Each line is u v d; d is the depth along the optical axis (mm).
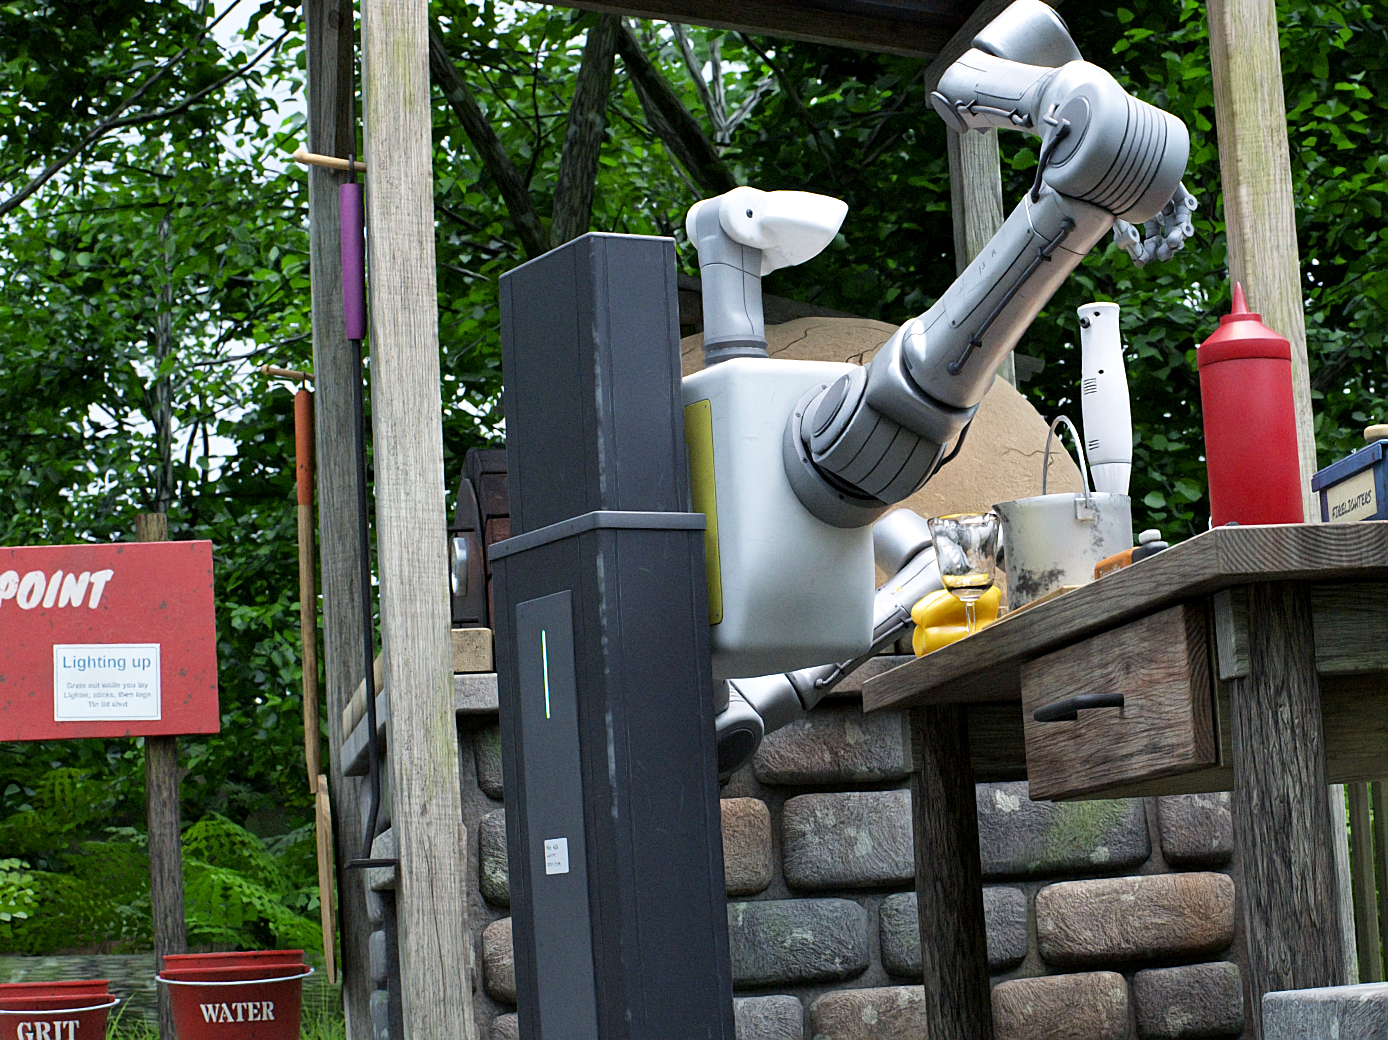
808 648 2977
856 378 2887
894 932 3740
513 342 3061
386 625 3495
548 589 2950
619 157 37384
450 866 3467
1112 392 3435
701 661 2914
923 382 2811
